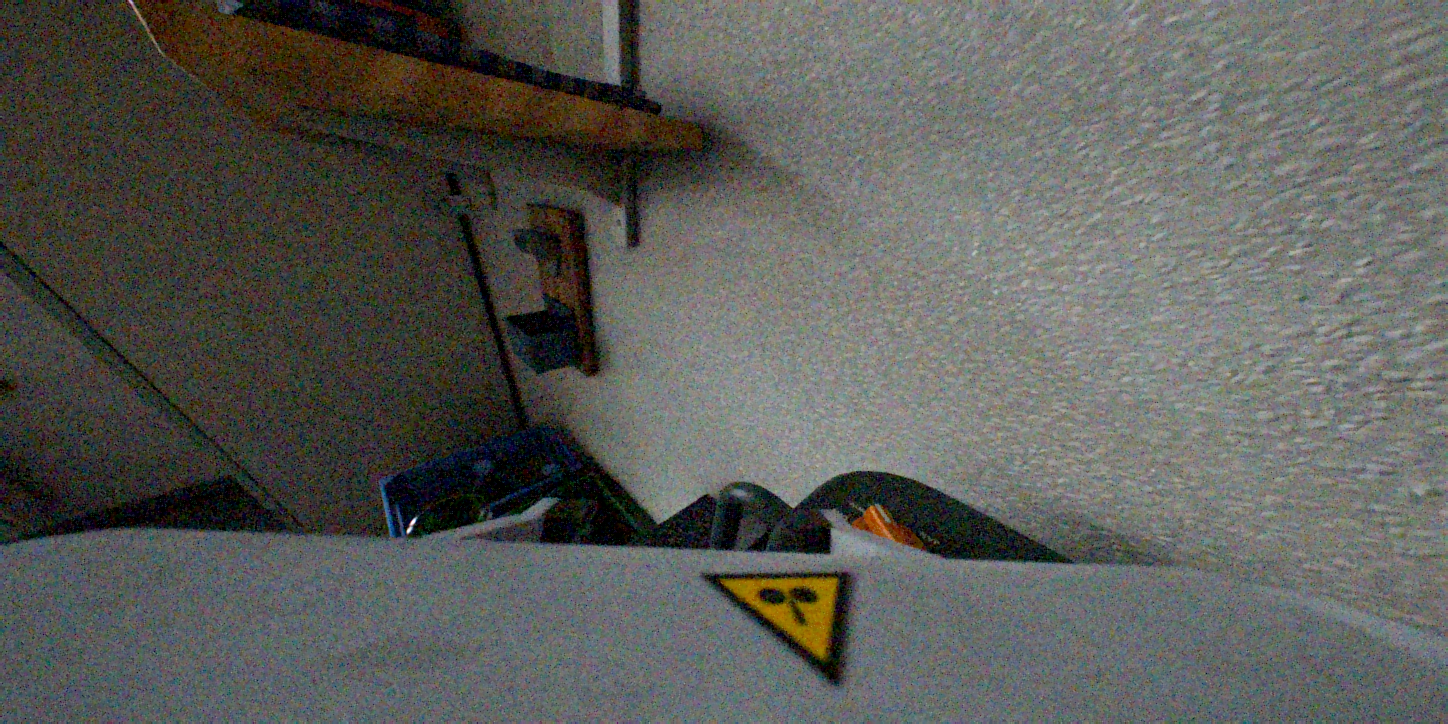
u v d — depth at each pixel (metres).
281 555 0.051
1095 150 0.140
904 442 0.242
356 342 0.776
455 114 0.179
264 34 0.122
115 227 0.521
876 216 0.204
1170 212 0.132
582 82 0.214
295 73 0.129
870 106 0.187
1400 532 0.122
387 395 0.867
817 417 0.288
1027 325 0.173
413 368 0.875
